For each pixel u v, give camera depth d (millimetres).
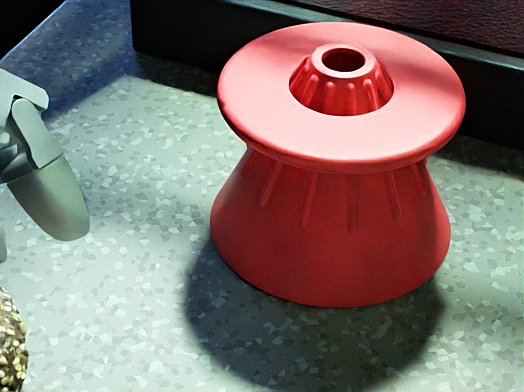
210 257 525
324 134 463
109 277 514
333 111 476
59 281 511
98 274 515
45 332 487
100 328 489
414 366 476
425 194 512
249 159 511
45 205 407
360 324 494
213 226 535
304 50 512
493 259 527
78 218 412
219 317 495
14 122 397
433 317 498
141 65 648
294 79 496
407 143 460
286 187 492
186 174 572
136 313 496
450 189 566
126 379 467
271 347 482
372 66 479
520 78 563
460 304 504
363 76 474
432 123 470
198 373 470
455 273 519
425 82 494
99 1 702
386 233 495
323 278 496
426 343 486
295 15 598
